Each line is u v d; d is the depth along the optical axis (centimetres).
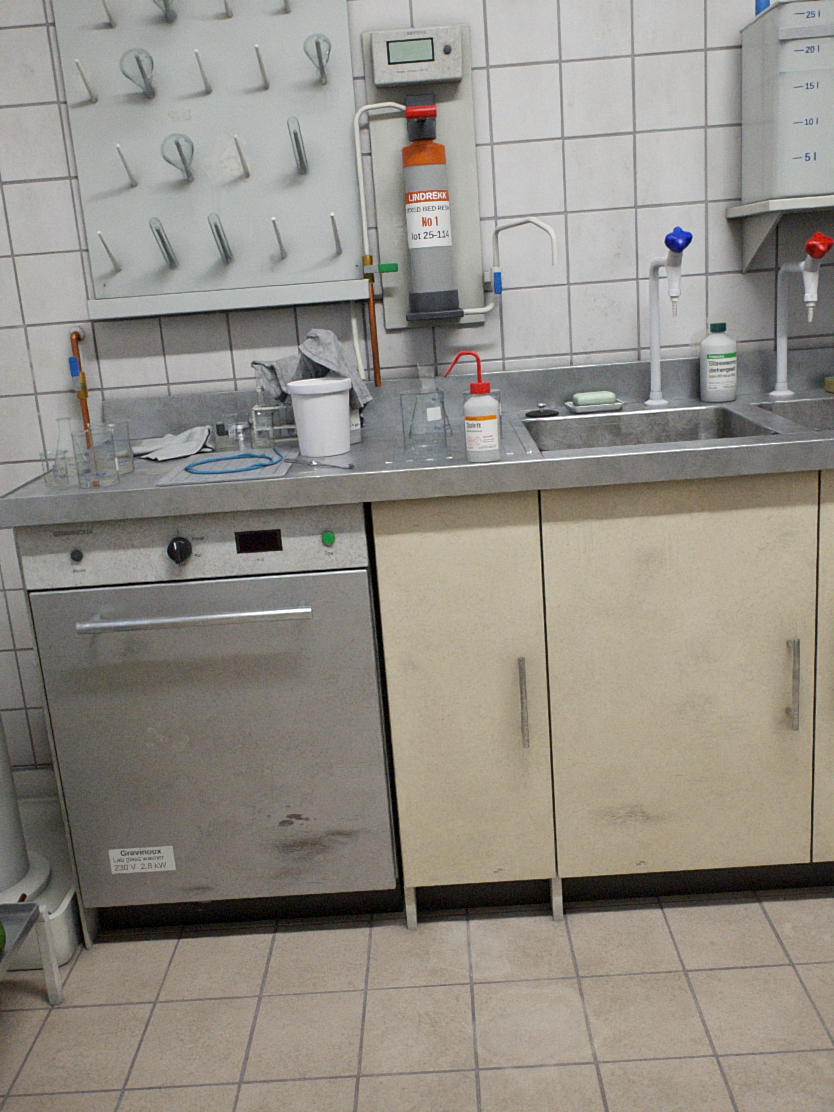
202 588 184.3
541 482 176.1
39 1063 176.0
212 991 190.6
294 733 191.1
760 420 199.9
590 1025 175.0
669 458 174.9
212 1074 170.5
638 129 223.3
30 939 198.4
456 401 236.7
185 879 198.8
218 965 197.7
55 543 182.5
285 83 220.2
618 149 224.4
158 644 187.0
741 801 194.3
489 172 225.7
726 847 196.7
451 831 196.3
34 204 228.0
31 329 234.8
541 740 191.6
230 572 183.6
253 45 218.4
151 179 225.2
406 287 230.7
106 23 217.6
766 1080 160.7
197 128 222.6
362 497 177.0
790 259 229.8
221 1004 186.9
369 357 235.7
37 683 256.0
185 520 181.3
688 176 225.6
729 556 182.6
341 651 187.1
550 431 224.0
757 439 180.8
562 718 190.4
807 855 197.0
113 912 210.4
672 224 228.1
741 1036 170.0
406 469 175.9
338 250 227.4
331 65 219.3
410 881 199.0
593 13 217.7
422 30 213.3
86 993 192.7
